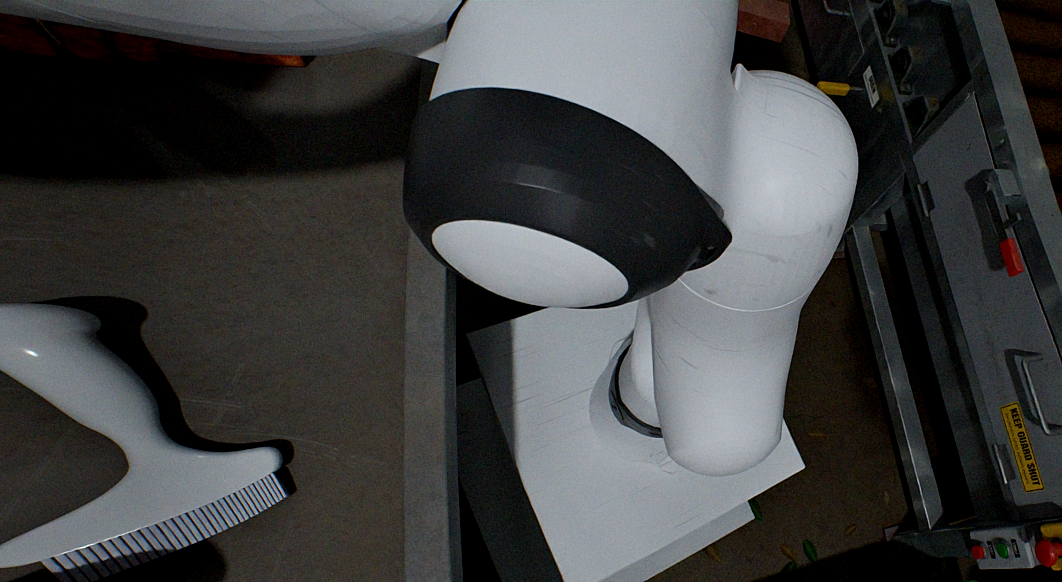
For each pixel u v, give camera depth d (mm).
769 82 307
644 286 238
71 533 475
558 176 193
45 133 561
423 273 561
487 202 191
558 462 775
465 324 1271
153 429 498
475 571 1127
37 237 535
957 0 1180
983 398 1190
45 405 504
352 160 628
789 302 384
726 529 1343
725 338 421
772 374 489
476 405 1218
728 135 272
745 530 1372
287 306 561
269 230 577
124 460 502
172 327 532
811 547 1418
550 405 794
